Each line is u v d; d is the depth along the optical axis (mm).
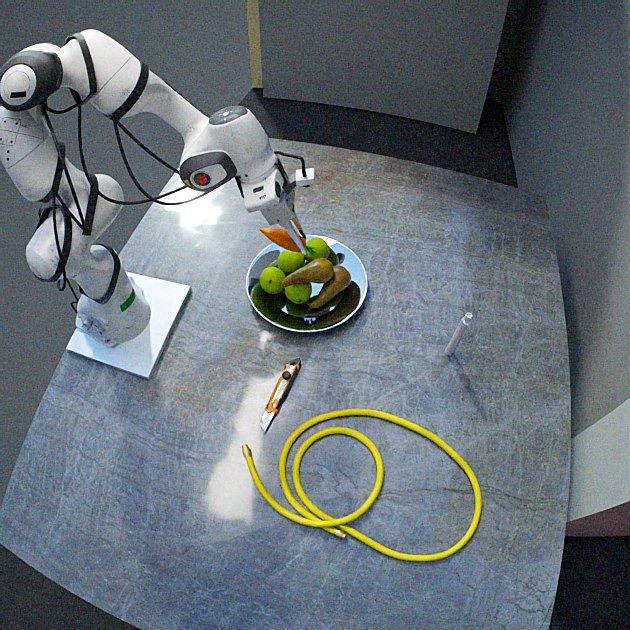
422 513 776
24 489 745
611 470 911
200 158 701
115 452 826
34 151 562
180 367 952
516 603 645
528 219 1269
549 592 649
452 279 1114
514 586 669
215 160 700
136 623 611
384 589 686
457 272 1128
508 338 1012
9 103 447
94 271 770
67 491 761
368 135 2728
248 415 894
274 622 643
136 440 846
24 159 555
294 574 704
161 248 1158
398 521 768
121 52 536
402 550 733
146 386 921
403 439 869
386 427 884
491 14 2009
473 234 1214
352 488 809
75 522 722
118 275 843
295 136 2699
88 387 910
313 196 1284
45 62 445
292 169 1360
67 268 695
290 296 1017
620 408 963
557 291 1103
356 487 810
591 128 1384
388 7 2186
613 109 1171
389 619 648
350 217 1234
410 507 784
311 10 2322
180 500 779
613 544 1261
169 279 1095
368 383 942
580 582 1188
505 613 635
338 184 1319
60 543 688
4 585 1085
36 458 794
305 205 1260
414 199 1290
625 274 1074
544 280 1124
